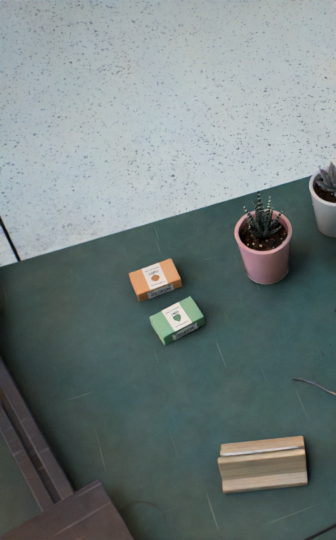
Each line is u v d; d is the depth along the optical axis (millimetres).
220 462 1030
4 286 1248
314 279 1253
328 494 1071
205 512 1058
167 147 2645
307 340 1196
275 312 1222
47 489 1034
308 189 1350
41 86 2798
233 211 1325
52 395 1149
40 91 2785
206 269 1264
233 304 1229
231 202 1335
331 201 1246
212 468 1090
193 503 1065
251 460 1033
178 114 2725
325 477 1083
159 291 1231
